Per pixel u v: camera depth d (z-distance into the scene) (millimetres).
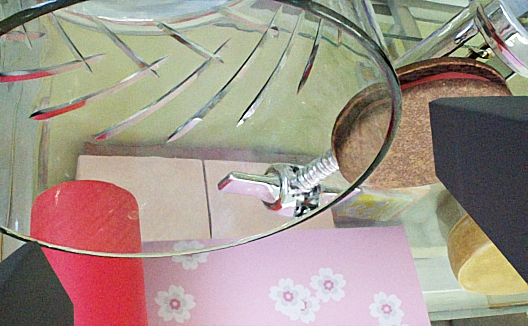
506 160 58
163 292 332
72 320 70
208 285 340
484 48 217
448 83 205
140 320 267
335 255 365
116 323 255
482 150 62
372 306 353
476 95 209
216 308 334
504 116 56
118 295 263
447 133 68
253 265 351
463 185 69
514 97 60
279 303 343
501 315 1992
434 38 215
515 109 57
